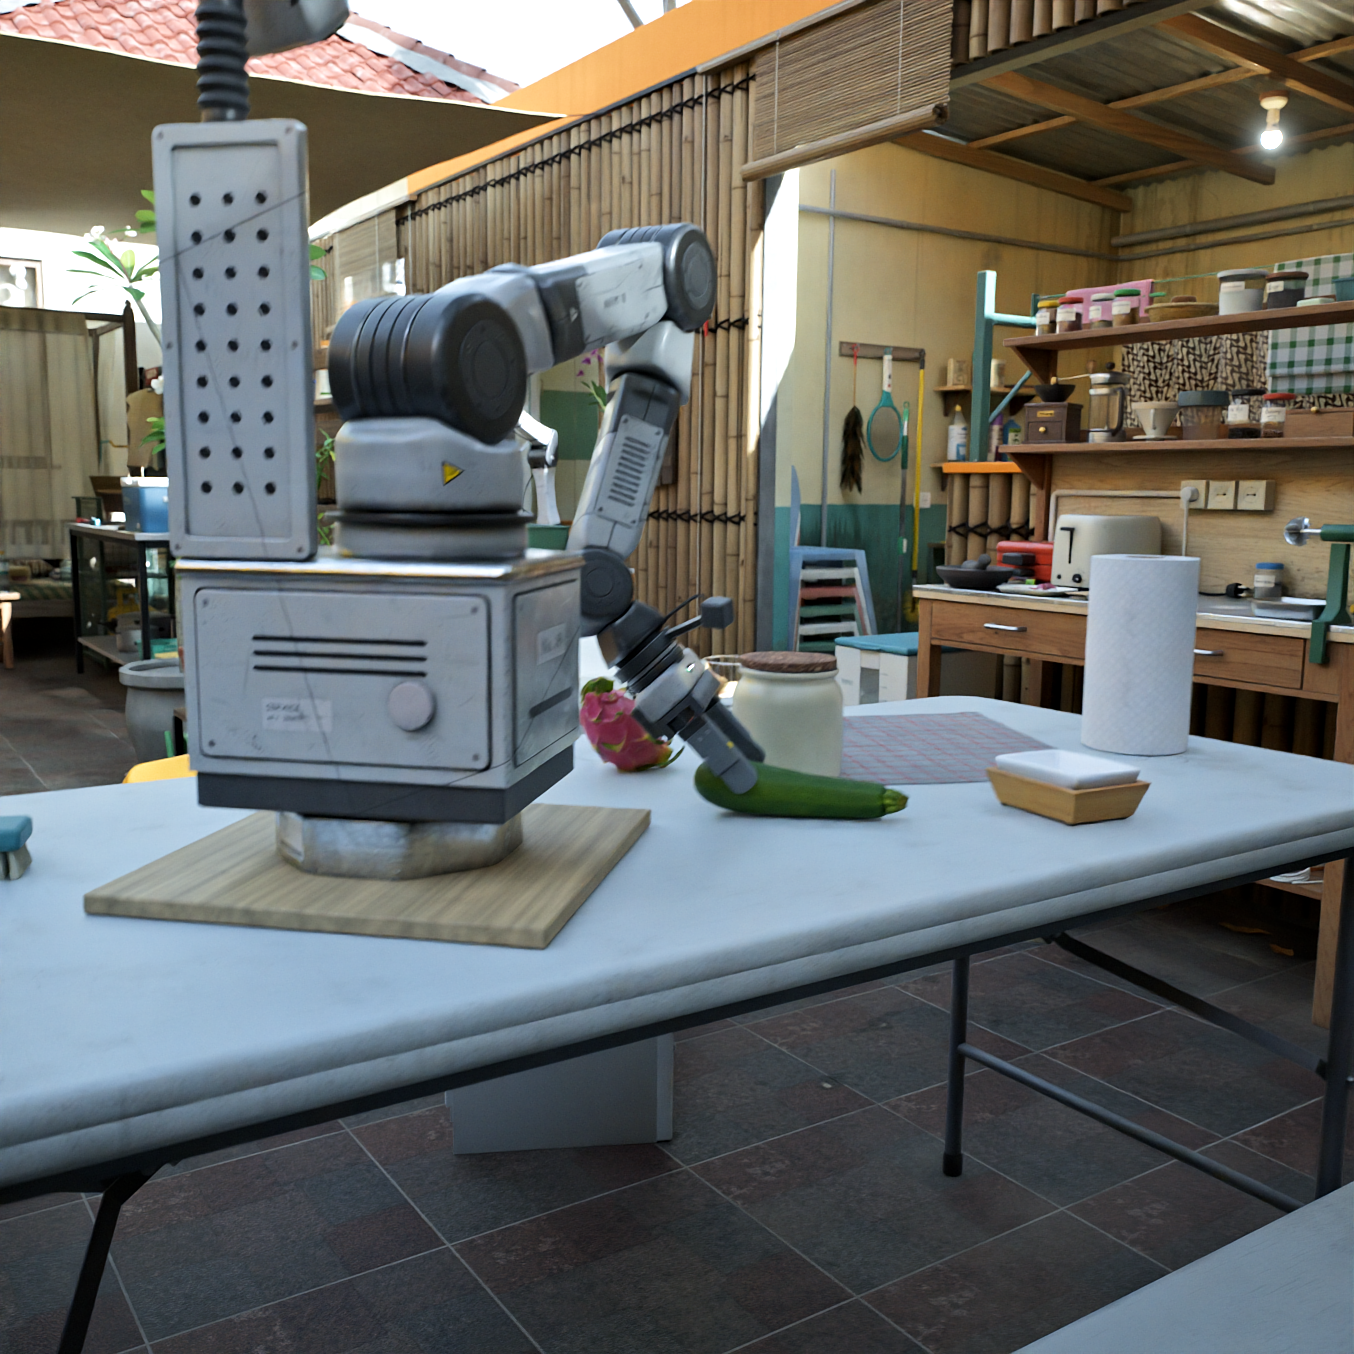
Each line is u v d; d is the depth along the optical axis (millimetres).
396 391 982
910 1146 2155
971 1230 1912
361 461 987
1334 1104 1529
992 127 5903
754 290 4833
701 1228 1910
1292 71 4808
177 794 1334
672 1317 1704
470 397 988
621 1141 2149
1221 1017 1586
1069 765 1341
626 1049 2128
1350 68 4981
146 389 7555
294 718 976
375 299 1025
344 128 5578
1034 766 1278
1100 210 6695
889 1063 2465
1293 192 6020
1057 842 1190
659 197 5315
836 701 1396
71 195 6546
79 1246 1847
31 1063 716
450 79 10556
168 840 1163
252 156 926
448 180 6850
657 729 1228
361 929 920
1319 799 1369
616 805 1309
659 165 5298
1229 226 6222
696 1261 1828
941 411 6265
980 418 4066
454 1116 2104
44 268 8604
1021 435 6583
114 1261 1813
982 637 3331
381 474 979
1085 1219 1945
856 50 4247
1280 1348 963
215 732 990
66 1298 1730
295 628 967
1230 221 6197
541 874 1019
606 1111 2138
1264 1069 2458
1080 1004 2759
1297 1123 2249
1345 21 4567
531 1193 1999
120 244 8835
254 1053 738
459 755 956
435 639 948
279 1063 744
